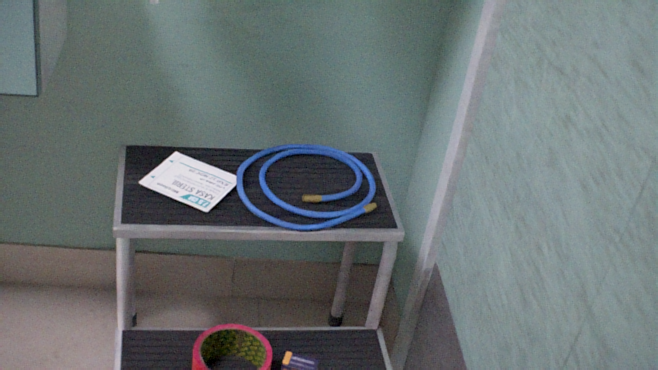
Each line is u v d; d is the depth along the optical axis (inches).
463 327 46.72
